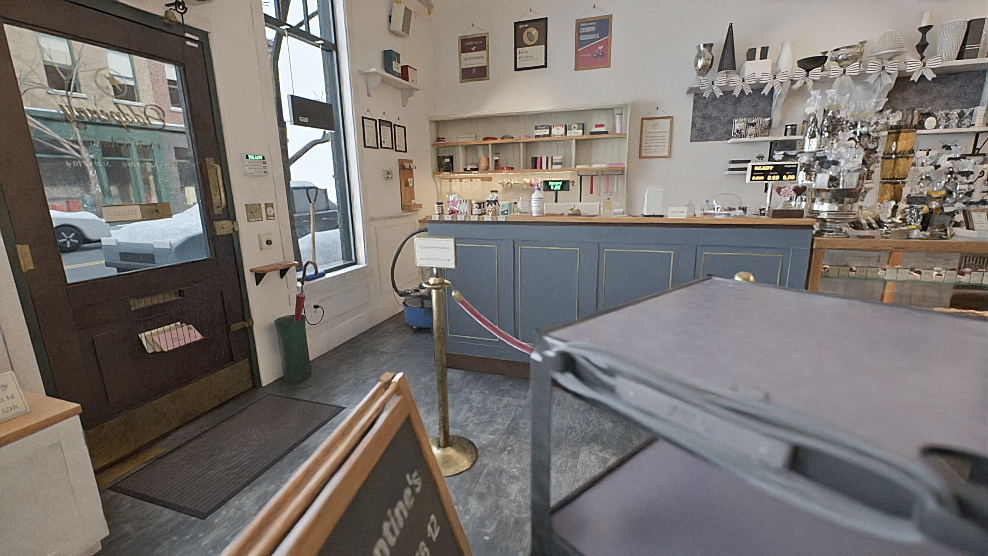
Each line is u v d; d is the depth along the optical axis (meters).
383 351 3.351
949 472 1.872
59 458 1.380
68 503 1.409
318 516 0.633
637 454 0.997
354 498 0.731
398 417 0.929
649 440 1.037
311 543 0.607
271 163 2.774
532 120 4.565
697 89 3.861
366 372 2.982
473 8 4.534
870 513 0.374
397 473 0.879
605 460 1.997
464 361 2.965
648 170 4.302
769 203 2.339
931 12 3.259
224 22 2.423
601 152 4.401
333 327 3.439
